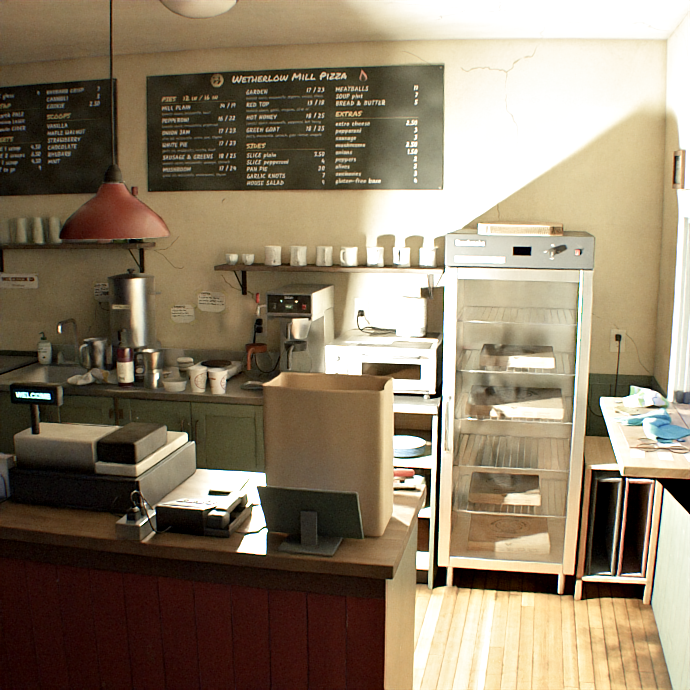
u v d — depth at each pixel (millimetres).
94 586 2252
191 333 4568
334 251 4328
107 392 4025
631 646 3341
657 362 3996
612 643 3372
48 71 4455
